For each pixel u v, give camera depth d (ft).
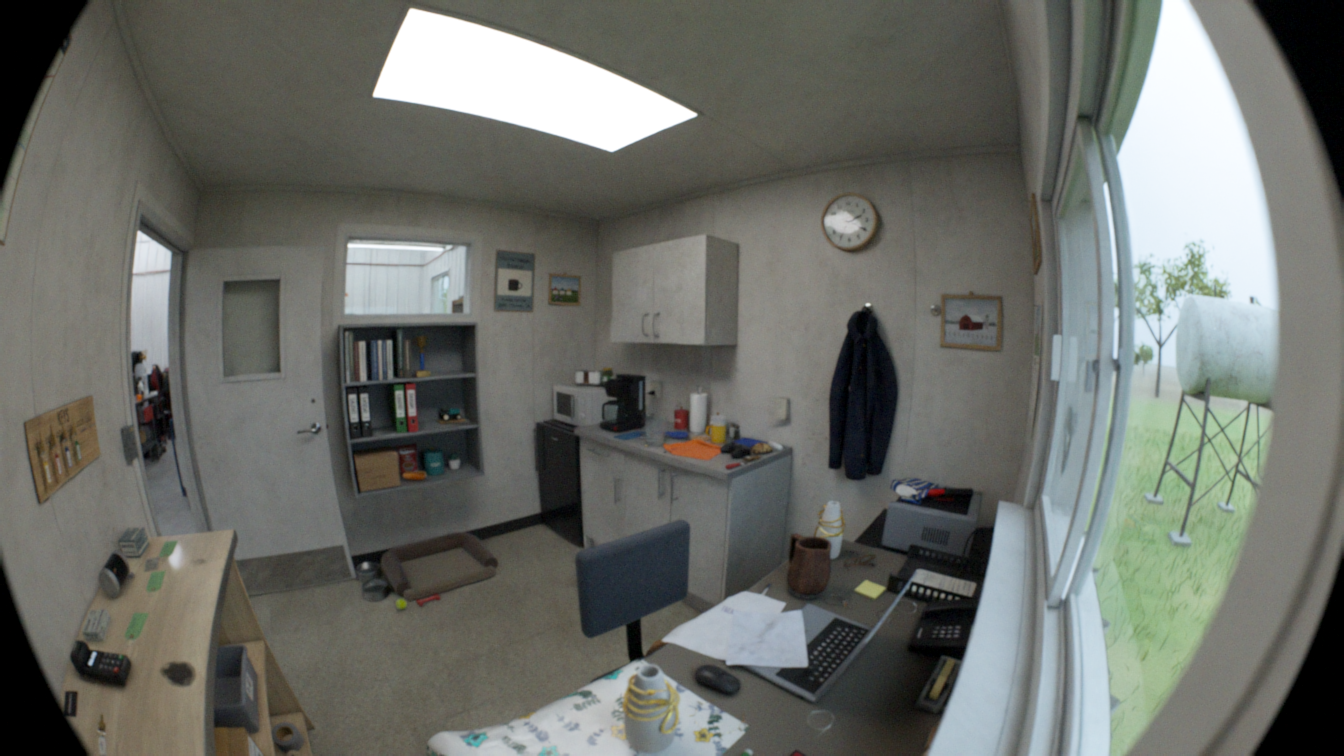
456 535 8.469
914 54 3.074
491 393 9.367
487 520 9.432
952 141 4.771
